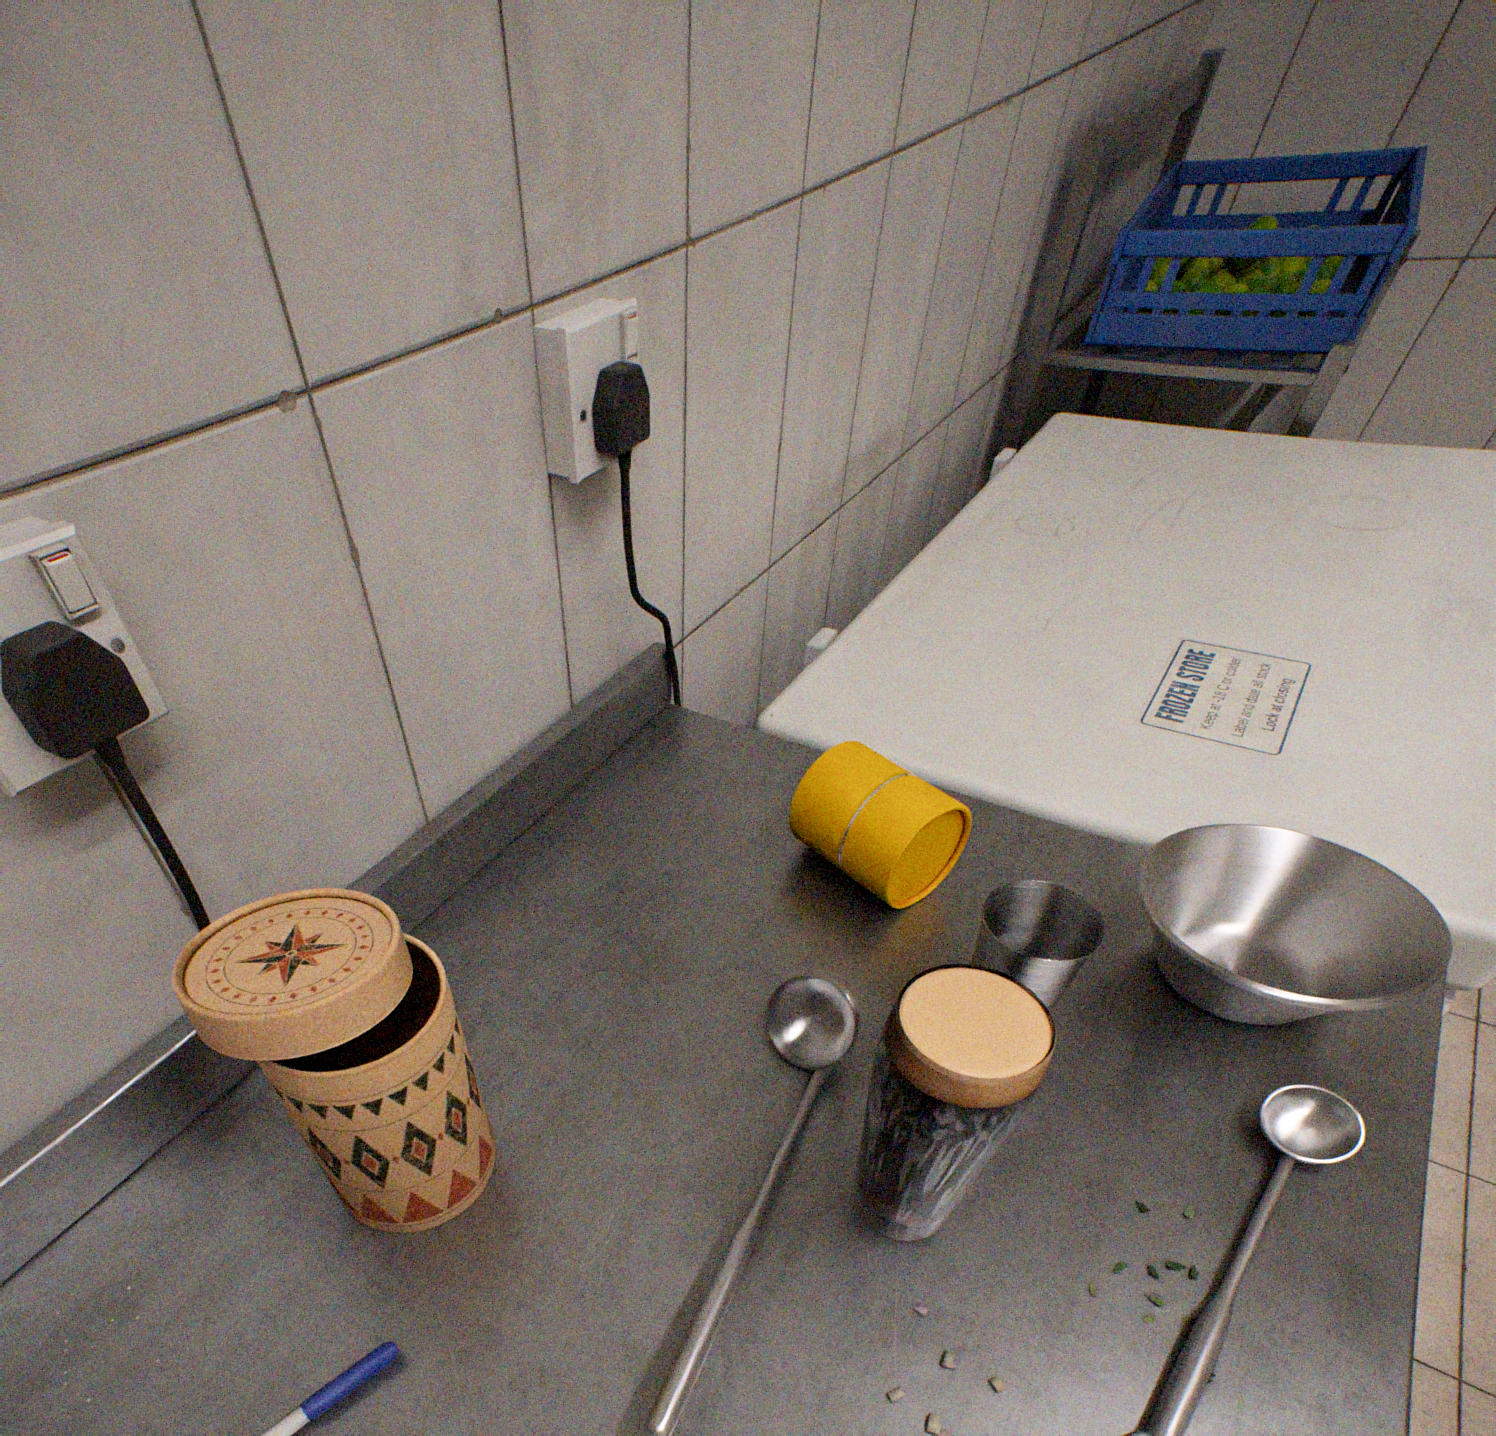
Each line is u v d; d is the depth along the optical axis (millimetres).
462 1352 475
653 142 620
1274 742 833
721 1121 567
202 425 438
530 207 553
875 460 1164
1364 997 567
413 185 485
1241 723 855
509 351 579
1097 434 1361
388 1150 452
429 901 690
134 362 406
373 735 607
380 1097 419
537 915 697
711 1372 466
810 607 1176
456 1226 523
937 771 825
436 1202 505
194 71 391
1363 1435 443
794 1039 606
